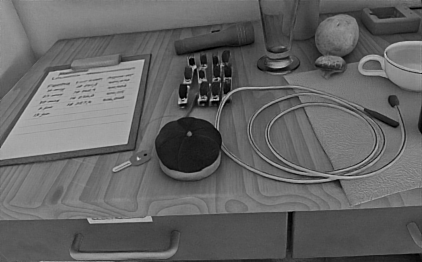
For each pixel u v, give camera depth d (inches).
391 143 16.38
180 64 26.07
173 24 32.26
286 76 22.52
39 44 34.19
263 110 19.94
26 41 33.63
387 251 18.67
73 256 17.96
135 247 19.55
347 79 21.35
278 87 21.50
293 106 19.48
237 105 20.68
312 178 15.31
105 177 16.97
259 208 15.56
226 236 18.47
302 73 22.58
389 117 17.96
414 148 15.91
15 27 31.98
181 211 15.97
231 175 16.04
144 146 18.57
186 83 21.60
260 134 18.21
